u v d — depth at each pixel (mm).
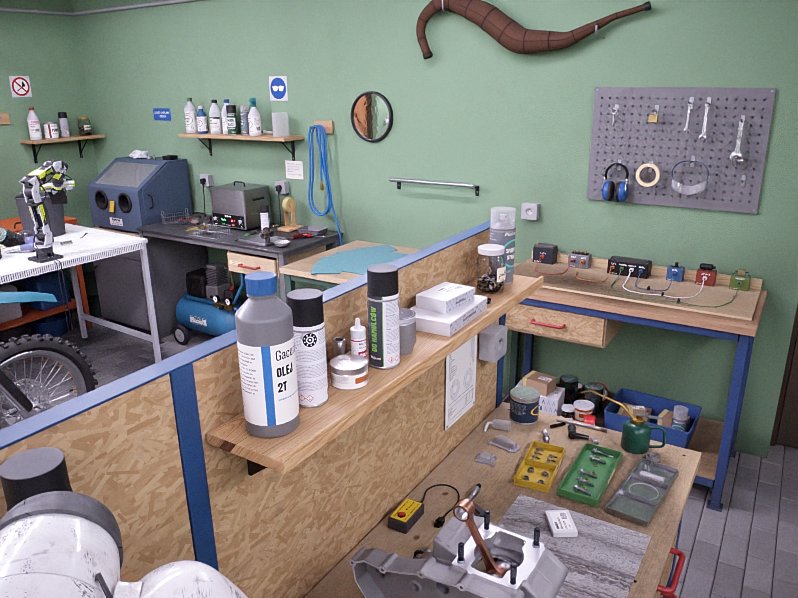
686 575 2528
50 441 792
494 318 1504
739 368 2695
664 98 3077
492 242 1685
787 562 2577
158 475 946
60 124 5197
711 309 2798
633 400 3430
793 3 2717
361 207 4223
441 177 3852
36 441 777
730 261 3133
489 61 3502
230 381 1042
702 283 3068
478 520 1141
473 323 1421
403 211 4060
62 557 462
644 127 3161
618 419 3193
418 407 1616
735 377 2713
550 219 3564
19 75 4943
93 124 5484
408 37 3717
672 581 1514
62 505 506
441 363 1686
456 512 1060
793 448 3375
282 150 4447
